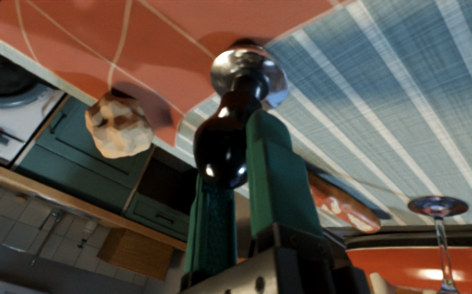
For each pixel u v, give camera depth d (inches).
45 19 8.05
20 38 9.29
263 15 5.90
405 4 4.88
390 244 16.07
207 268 5.17
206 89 8.71
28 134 47.96
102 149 9.97
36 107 49.93
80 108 54.46
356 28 5.56
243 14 6.03
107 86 10.35
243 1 5.76
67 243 65.52
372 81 6.61
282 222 3.53
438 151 8.11
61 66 10.11
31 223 62.04
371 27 5.45
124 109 9.72
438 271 13.33
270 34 6.27
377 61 6.08
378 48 5.80
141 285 73.88
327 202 11.64
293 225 3.64
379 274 16.48
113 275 70.11
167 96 9.81
